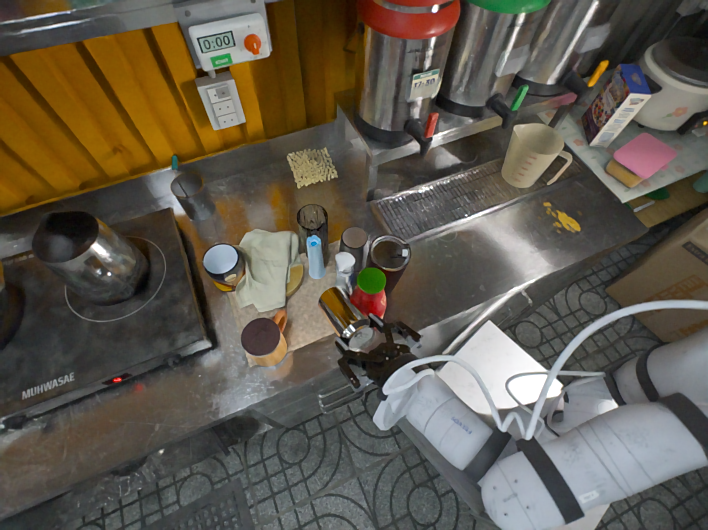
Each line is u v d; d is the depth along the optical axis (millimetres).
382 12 643
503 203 1002
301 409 1156
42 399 695
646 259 1665
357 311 633
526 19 720
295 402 1005
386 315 865
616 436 354
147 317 777
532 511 354
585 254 957
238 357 811
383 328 610
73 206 928
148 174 942
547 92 956
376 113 816
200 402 765
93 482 1270
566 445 376
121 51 737
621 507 1409
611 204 1038
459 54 806
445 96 903
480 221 1001
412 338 586
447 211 990
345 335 611
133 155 940
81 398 765
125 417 749
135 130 888
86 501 1244
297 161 977
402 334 616
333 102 1034
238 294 842
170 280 819
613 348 1708
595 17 797
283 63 878
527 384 985
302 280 881
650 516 1397
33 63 680
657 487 1443
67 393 706
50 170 861
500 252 955
